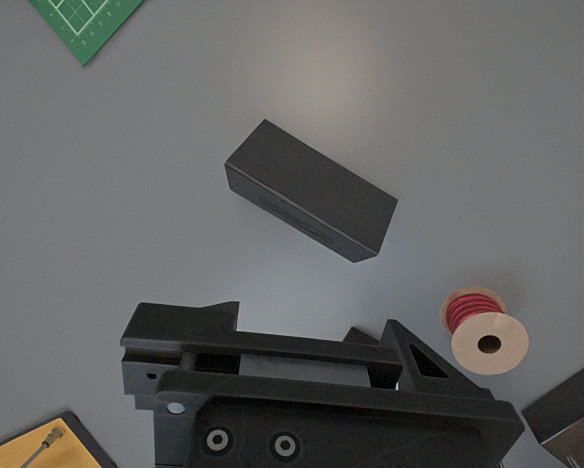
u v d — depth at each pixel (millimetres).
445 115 350
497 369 359
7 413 558
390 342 178
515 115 341
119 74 384
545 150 346
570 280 379
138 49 373
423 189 373
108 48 378
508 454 451
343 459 98
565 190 354
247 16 350
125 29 370
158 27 364
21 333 508
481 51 330
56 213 444
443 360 165
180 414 107
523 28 321
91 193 429
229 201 407
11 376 535
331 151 375
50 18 375
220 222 416
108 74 385
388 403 110
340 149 373
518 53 327
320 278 419
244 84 368
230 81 369
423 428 110
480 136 351
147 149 403
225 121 382
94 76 388
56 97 401
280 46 353
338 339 439
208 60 367
